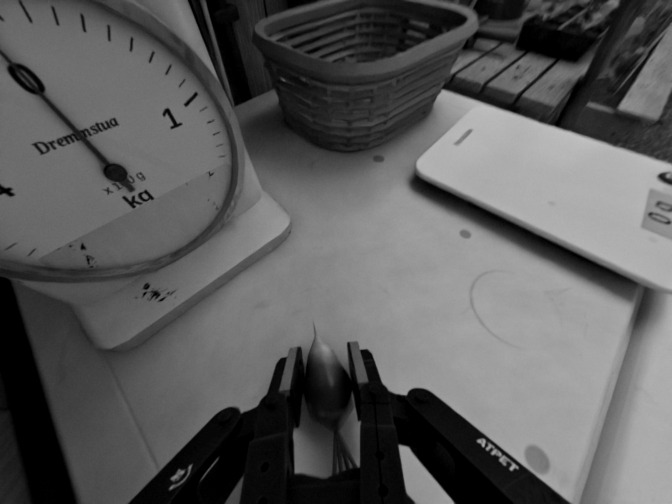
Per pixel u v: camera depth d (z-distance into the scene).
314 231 0.213
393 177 0.250
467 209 0.223
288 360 0.128
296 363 0.125
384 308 0.173
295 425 0.111
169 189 0.138
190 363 0.156
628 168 0.223
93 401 0.146
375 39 0.342
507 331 0.163
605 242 0.178
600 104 1.169
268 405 0.097
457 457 0.073
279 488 0.063
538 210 0.197
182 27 0.105
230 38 0.332
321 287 0.184
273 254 0.201
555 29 0.544
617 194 0.205
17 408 0.164
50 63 0.083
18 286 0.190
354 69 0.189
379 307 0.174
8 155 0.089
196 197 0.153
